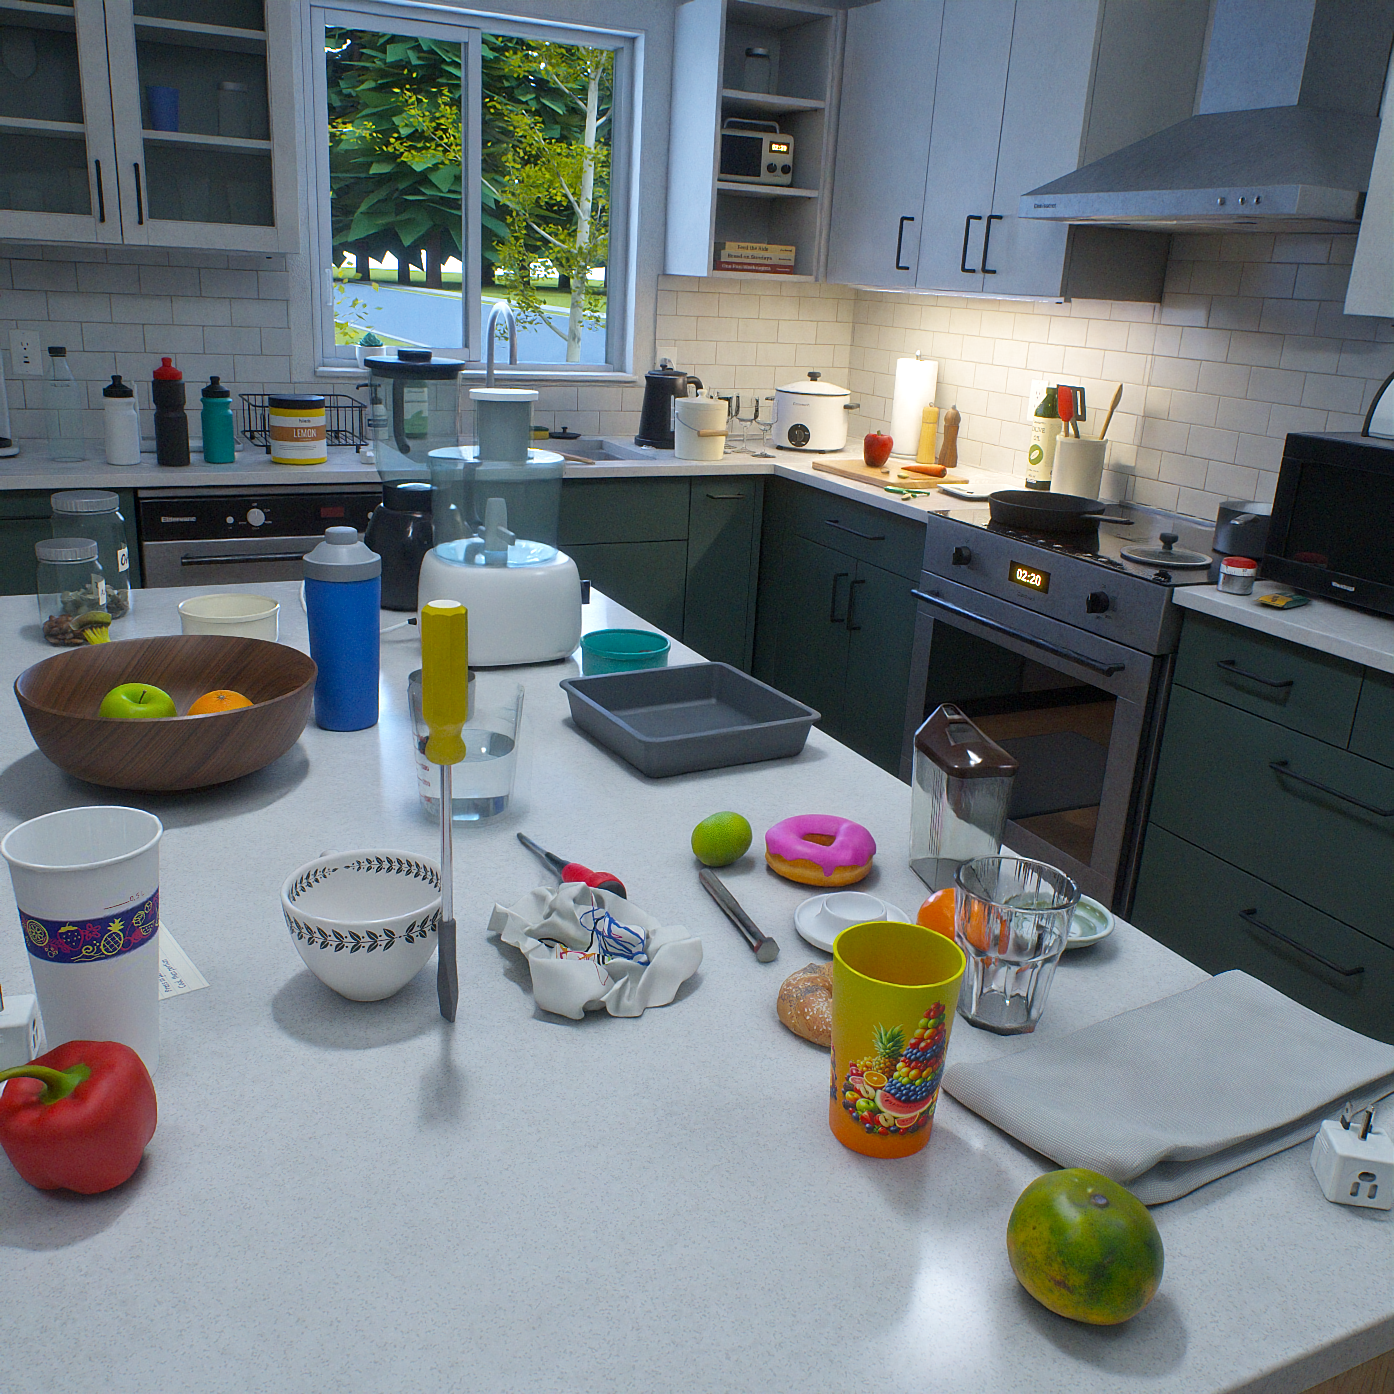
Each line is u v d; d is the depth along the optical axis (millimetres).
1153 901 2582
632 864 1170
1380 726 2097
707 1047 900
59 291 3336
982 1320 676
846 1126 801
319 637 1416
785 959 1022
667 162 3950
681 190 3883
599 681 1533
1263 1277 717
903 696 3294
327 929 876
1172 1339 671
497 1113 818
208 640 1411
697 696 1604
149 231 3104
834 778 1398
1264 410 2937
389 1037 891
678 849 1205
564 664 1742
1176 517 3142
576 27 3751
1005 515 2911
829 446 3965
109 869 759
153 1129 753
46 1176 709
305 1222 718
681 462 3627
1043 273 3082
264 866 1127
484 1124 807
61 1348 628
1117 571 2519
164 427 3063
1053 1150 787
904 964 829
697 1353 646
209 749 1192
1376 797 2115
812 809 1313
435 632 814
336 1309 660
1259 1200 778
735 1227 732
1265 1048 923
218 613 1798
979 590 2944
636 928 991
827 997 921
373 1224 719
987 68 3192
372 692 1456
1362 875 2151
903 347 4141
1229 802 2387
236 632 1700
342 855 974
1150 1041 922
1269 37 2567
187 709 1401
